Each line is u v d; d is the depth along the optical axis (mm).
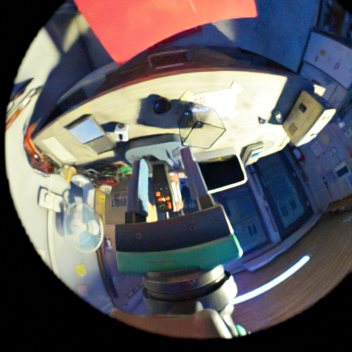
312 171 1551
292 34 675
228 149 466
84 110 167
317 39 534
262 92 274
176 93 226
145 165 113
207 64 242
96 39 415
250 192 1785
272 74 231
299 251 693
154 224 53
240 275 798
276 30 671
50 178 200
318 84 304
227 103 282
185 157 103
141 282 422
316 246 542
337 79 559
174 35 661
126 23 120
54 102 268
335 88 635
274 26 633
